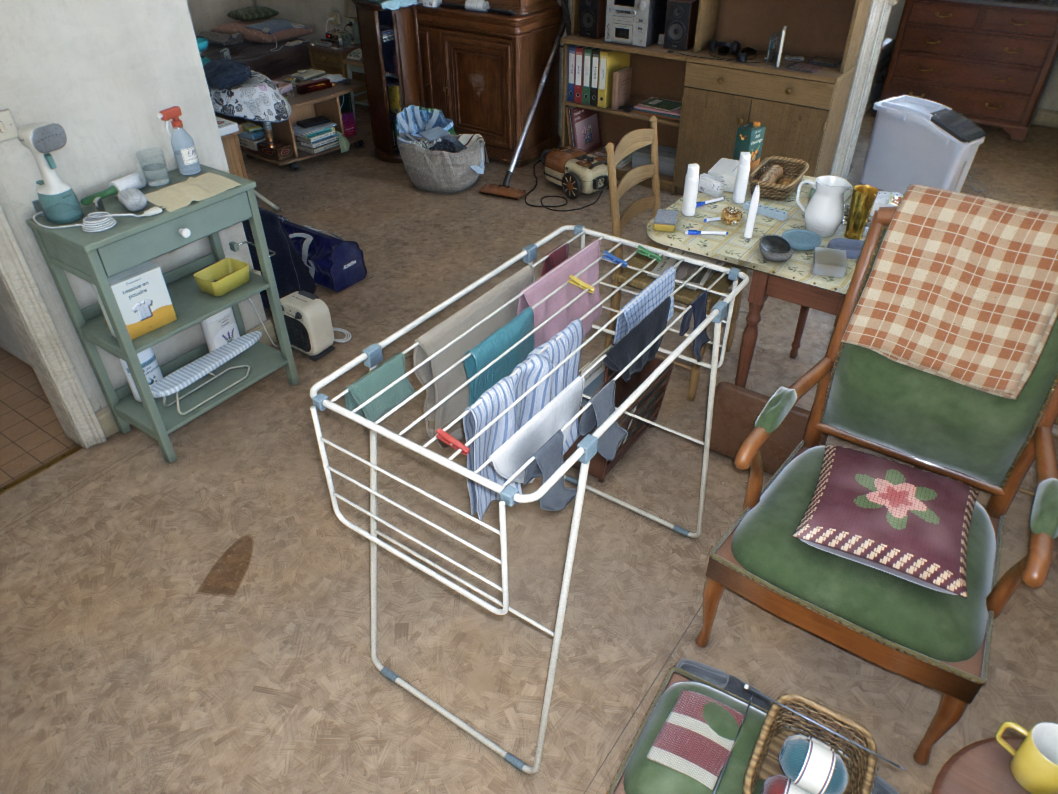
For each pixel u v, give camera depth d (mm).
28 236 2361
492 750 1849
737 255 2326
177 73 2571
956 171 4225
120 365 2769
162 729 1897
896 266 1789
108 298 2293
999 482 1922
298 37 6080
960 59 5361
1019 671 2014
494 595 2223
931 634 1640
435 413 1720
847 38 3743
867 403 1941
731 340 3208
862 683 1988
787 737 1528
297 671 2025
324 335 3175
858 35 3827
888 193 2671
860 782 1387
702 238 2425
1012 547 2360
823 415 2118
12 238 2296
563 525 2444
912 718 1910
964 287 1728
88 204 2370
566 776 1797
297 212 4456
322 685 1992
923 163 4313
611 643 2090
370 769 1813
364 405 1435
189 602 2208
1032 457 1827
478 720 1911
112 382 2766
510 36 4570
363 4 4547
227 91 3745
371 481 1738
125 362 2658
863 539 1690
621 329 1776
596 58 4503
